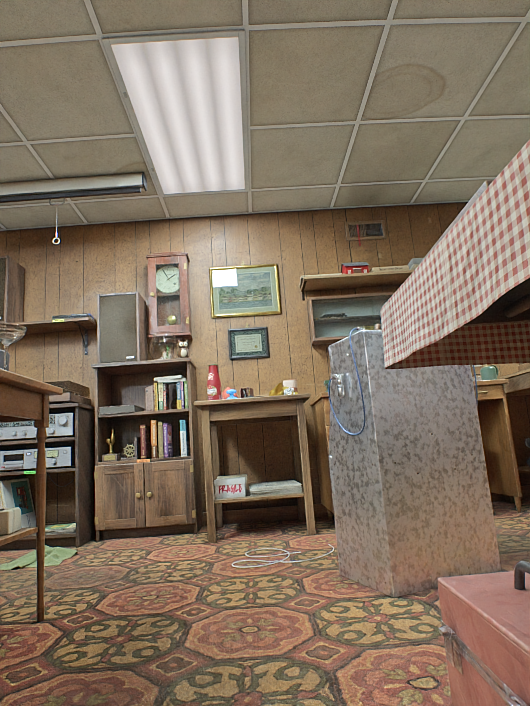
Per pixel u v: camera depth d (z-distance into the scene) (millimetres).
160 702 843
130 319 2902
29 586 1722
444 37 1947
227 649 1059
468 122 2510
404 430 1456
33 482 2959
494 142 2701
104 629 1235
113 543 2515
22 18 1715
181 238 3298
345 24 1855
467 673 673
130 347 2867
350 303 3207
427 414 1503
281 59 2012
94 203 3050
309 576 1612
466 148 2744
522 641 517
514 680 531
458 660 701
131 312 2911
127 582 1699
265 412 2480
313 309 3195
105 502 2641
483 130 2585
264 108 2306
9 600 1554
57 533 2501
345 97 2268
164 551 2215
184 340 3129
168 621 1267
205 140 2500
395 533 1368
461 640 689
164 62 1968
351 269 3081
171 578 1716
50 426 2587
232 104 2249
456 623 706
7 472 2530
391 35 1923
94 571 1901
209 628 1196
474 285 541
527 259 427
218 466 2890
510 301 892
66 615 1368
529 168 420
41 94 2096
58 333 3155
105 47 1864
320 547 2058
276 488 2457
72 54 1898
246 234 3310
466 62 2090
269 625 1188
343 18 1828
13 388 1270
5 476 2684
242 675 928
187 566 1886
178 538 2537
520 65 2122
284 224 3329
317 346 3157
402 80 2179
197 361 3127
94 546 2462
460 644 692
